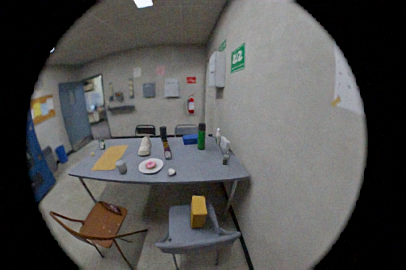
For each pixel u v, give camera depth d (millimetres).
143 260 672
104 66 2257
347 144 174
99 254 576
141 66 2446
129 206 1225
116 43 1673
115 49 1956
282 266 312
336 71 166
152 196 1426
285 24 300
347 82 136
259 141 736
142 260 670
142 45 2123
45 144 1311
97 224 568
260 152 725
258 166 746
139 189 1518
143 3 697
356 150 137
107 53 2029
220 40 1319
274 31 395
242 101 954
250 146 861
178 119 3150
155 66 2496
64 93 1720
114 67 2331
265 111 649
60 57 1041
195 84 2793
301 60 310
